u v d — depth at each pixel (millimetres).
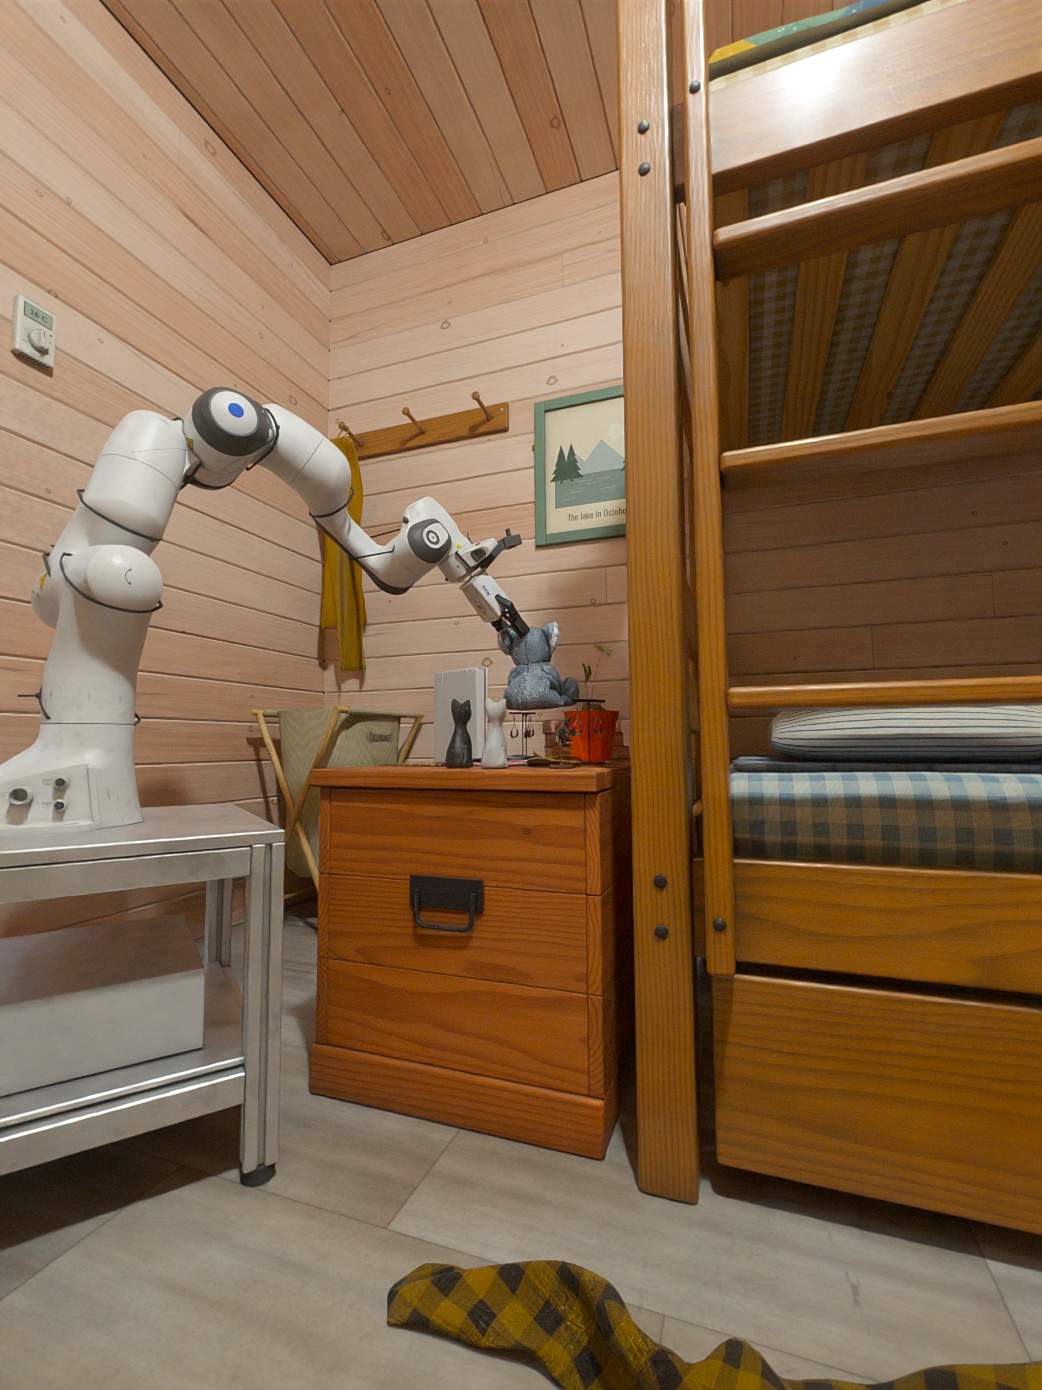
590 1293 526
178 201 1731
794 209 686
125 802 857
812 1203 718
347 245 2288
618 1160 794
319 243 2278
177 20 1576
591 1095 806
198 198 1797
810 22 819
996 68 689
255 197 2012
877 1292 601
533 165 1977
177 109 1738
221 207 1877
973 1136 635
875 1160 663
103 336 1513
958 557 1592
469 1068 867
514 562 2027
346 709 1713
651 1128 734
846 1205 714
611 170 1996
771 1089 703
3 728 1284
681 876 741
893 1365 530
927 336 1210
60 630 818
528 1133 825
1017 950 631
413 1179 762
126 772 868
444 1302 568
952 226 930
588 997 816
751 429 1564
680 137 812
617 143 1906
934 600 1604
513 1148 819
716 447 707
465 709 1000
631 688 777
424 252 2231
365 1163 791
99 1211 712
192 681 1725
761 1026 711
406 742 2063
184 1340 557
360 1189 745
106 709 846
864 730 902
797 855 748
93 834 764
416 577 1260
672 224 801
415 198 2093
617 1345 483
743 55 849
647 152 816
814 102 755
